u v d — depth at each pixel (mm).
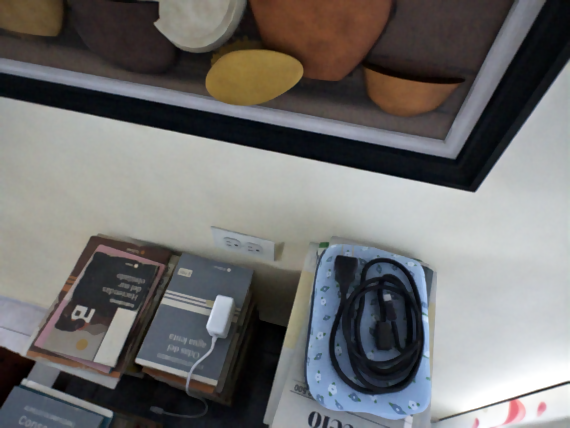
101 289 696
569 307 569
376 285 450
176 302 661
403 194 460
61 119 518
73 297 686
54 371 893
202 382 622
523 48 267
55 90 437
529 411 926
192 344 623
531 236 461
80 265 738
